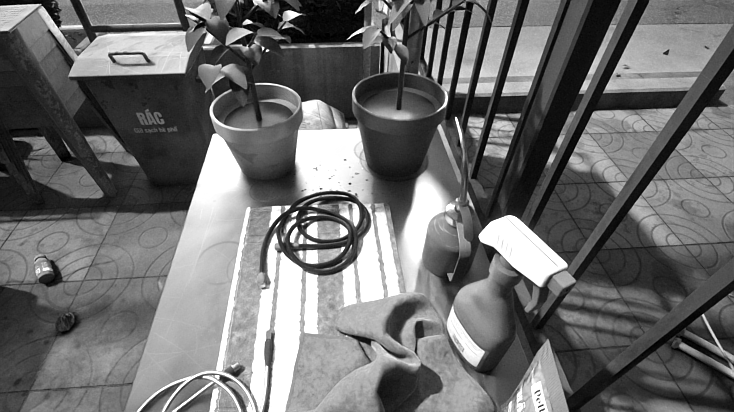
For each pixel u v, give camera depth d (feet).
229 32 1.662
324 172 2.464
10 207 5.573
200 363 1.600
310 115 5.098
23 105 4.705
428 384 1.529
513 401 1.261
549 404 1.101
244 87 1.781
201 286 1.861
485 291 1.349
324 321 1.720
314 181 2.403
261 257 1.932
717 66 1.099
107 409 3.697
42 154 6.445
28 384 3.849
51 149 6.543
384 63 6.545
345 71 6.668
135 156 5.490
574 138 1.803
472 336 1.463
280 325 1.704
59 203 5.641
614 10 1.584
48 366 3.978
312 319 1.726
